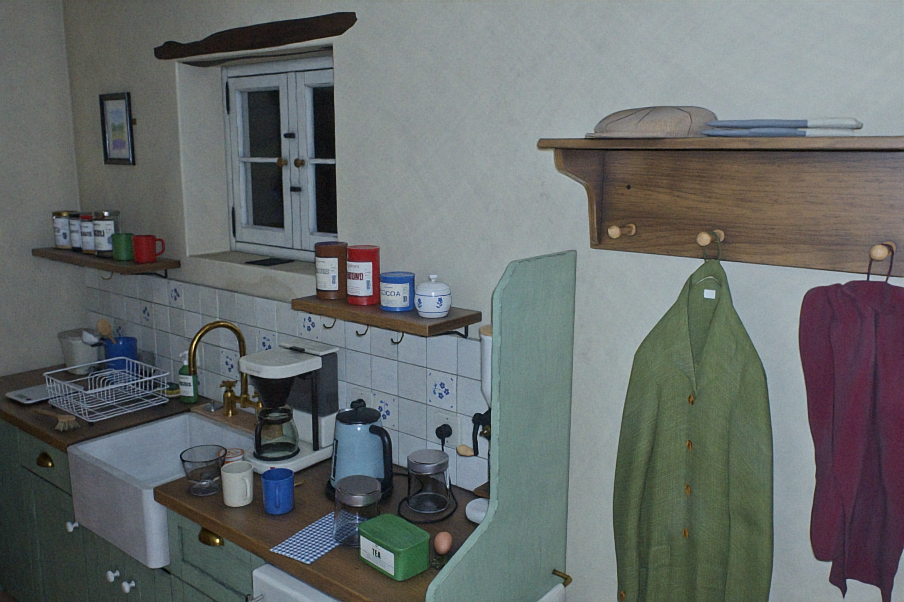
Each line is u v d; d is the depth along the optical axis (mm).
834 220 1400
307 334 2414
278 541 1806
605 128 1438
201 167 2806
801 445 1515
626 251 1674
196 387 2780
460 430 2056
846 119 1245
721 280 1510
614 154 1656
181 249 2823
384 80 2074
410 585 1627
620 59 1639
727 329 1476
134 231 3017
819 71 1401
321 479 2144
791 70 1430
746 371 1460
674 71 1569
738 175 1497
